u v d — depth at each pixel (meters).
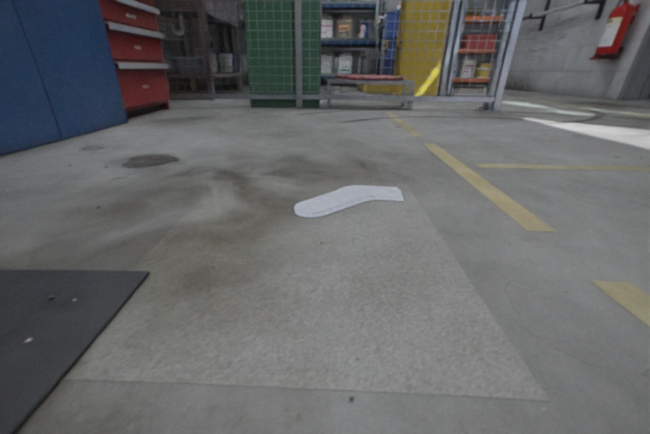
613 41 2.723
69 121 1.205
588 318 0.357
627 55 2.732
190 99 2.685
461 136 1.303
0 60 0.963
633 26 2.700
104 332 0.332
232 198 0.670
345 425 0.247
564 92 3.395
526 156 1.013
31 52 1.060
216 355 0.306
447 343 0.321
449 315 0.358
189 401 0.264
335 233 0.532
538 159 0.980
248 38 1.980
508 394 0.272
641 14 2.644
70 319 0.341
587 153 1.052
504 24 1.944
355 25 4.638
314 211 0.602
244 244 0.498
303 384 0.279
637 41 2.659
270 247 0.490
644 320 0.356
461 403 0.264
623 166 0.910
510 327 0.342
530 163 0.938
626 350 0.319
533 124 1.600
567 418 0.256
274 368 0.293
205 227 0.549
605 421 0.255
